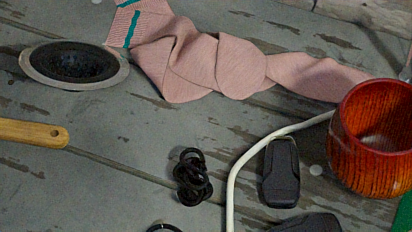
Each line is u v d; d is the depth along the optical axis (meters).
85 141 0.842
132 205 0.800
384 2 0.888
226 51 0.872
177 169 0.805
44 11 0.941
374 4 0.896
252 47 0.876
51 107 0.867
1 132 0.807
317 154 0.826
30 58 0.848
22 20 0.935
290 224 0.768
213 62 0.880
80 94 0.875
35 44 0.882
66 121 0.857
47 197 0.808
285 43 0.905
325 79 0.874
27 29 0.933
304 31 0.914
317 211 0.791
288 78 0.868
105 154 0.833
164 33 0.884
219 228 0.784
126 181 0.815
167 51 0.866
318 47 0.901
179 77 0.881
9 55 0.907
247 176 0.814
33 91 0.879
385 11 0.899
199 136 0.842
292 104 0.860
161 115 0.857
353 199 0.797
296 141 0.835
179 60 0.882
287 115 0.853
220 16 0.929
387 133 0.816
